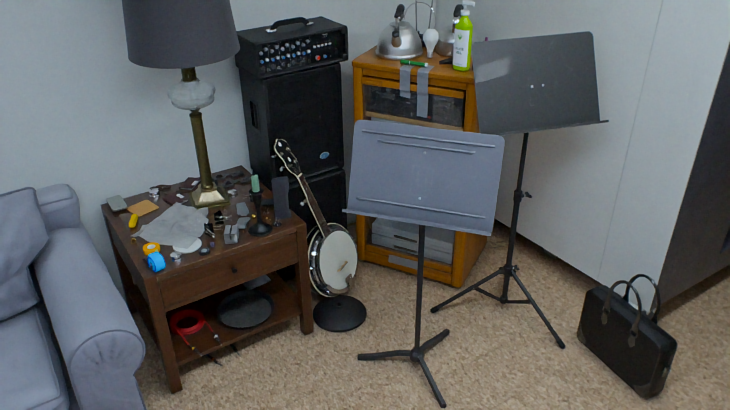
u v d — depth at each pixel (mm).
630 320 2368
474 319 2804
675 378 2480
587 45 2301
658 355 2267
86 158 2547
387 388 2462
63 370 2177
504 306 2878
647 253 2550
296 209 2907
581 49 2297
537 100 2275
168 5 2033
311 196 2754
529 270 3112
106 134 2549
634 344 2360
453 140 2011
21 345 2062
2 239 2133
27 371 1972
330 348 2662
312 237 2818
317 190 2928
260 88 2567
